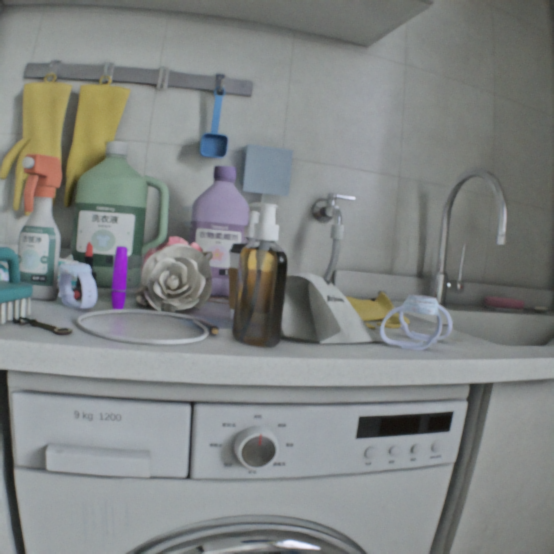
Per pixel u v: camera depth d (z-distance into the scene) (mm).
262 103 1106
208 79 1058
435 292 1186
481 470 669
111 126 988
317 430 609
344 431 619
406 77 1191
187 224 1095
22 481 523
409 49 1185
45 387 520
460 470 693
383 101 1181
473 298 1290
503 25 1258
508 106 1285
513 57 1276
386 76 1176
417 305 612
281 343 594
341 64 1143
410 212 1231
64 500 539
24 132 941
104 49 998
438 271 1214
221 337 593
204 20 1047
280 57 1103
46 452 501
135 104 1033
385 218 1215
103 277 916
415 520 676
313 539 596
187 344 537
